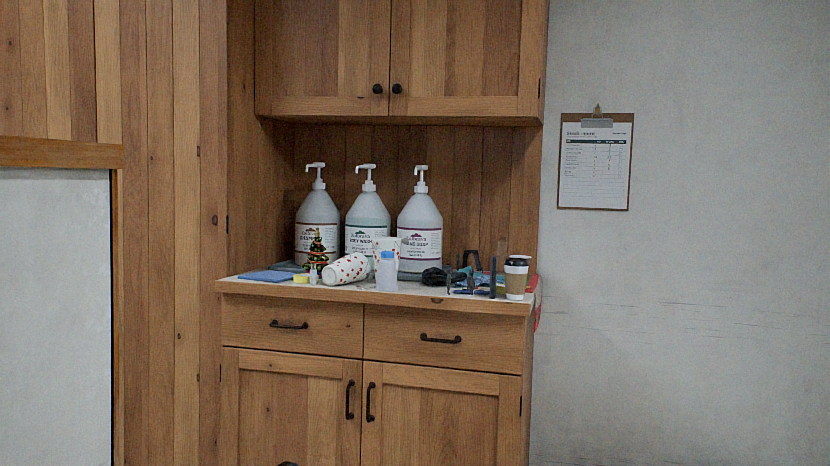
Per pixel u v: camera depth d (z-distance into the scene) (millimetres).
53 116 2066
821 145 1976
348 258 1884
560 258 2187
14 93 2094
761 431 2078
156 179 1995
